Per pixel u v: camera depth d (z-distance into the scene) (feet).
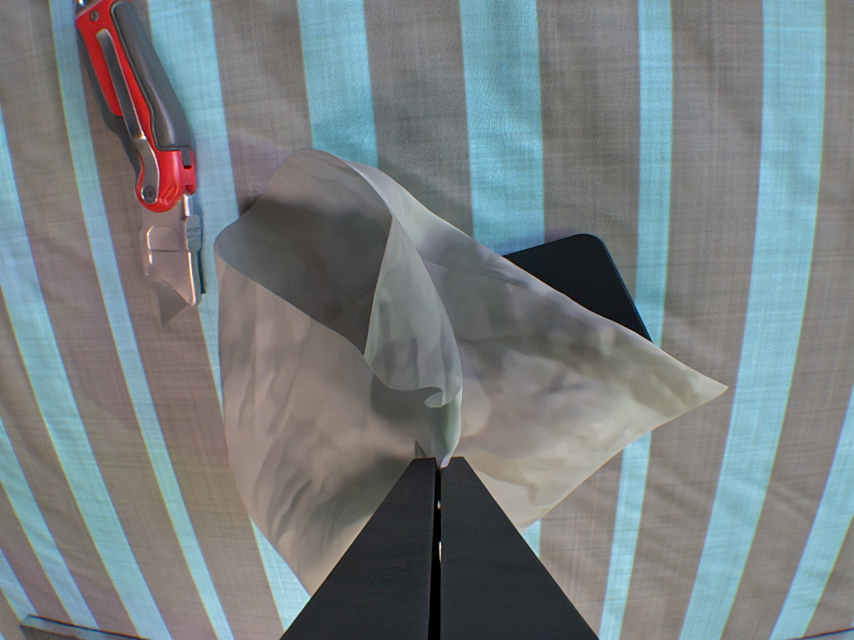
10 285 0.794
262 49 0.642
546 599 0.180
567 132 0.643
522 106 0.638
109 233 0.745
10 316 0.814
